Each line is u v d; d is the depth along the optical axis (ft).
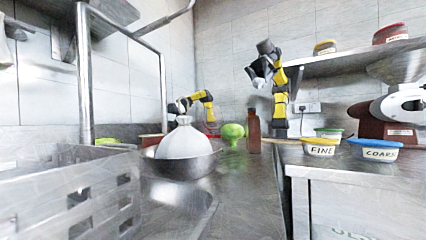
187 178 0.705
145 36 2.323
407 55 1.214
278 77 2.095
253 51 3.190
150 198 0.543
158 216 0.445
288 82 2.154
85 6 0.830
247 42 3.247
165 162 0.638
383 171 0.790
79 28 0.806
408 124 1.298
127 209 0.271
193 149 0.764
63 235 0.186
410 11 2.124
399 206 0.753
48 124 1.259
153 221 0.423
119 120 1.863
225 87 3.522
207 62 3.740
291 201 0.991
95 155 0.364
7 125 1.060
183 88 3.330
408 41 1.531
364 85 2.372
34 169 0.422
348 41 2.451
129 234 0.273
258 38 3.134
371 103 1.517
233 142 1.721
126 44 1.998
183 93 3.322
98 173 0.227
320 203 0.911
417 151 1.241
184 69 3.401
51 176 0.177
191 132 0.863
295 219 0.977
